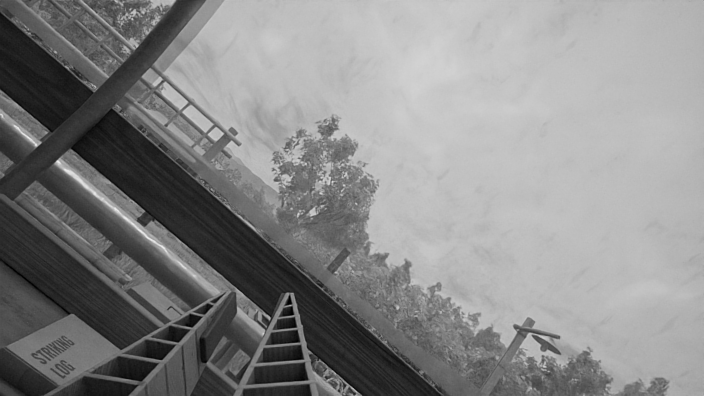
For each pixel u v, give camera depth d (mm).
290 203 14330
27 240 443
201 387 462
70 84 553
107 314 451
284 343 124
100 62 15682
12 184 504
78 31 13410
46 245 446
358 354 594
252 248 579
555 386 36553
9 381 300
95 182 7912
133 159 559
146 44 525
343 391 3478
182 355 113
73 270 448
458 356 14309
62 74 553
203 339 125
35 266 442
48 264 444
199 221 568
